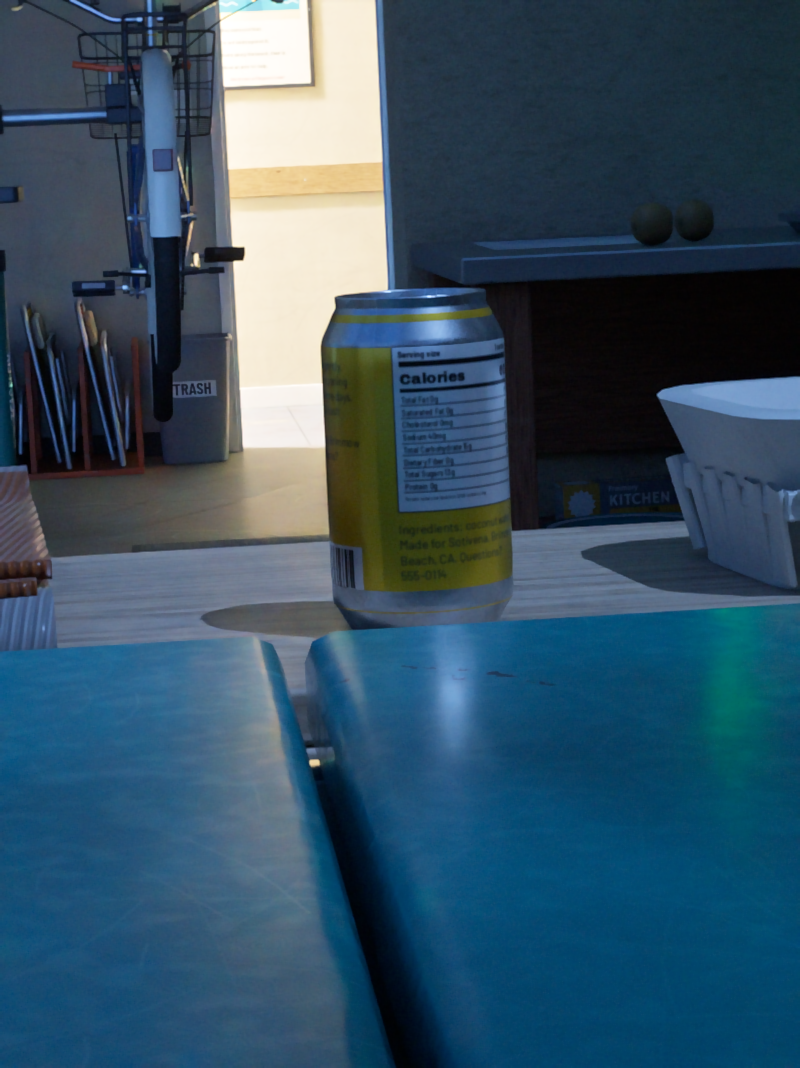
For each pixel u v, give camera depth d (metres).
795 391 1.128
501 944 0.426
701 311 3.465
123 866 0.484
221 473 8.694
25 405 9.165
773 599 1.000
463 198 3.452
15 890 0.471
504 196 3.456
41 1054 0.383
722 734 0.570
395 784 0.538
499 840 0.491
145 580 1.116
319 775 0.708
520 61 3.435
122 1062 0.378
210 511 7.748
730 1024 0.382
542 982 0.406
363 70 10.838
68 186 9.164
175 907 0.456
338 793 0.598
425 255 3.266
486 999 0.399
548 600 1.021
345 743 0.594
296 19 10.775
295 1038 0.385
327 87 10.833
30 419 8.743
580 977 0.407
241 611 1.027
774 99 3.473
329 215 10.903
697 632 0.691
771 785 0.523
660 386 3.473
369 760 0.566
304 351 10.968
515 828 0.499
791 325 3.479
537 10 3.429
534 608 1.004
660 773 0.537
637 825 0.497
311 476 8.498
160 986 0.412
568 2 3.431
